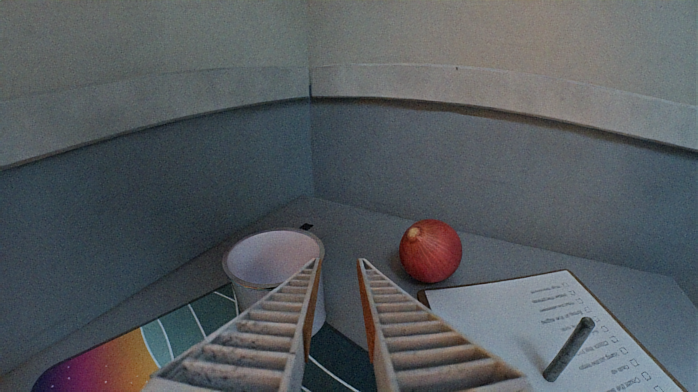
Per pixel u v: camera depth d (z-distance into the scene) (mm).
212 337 68
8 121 120
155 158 269
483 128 371
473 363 59
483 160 388
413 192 468
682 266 249
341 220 443
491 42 317
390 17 373
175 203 305
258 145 418
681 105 197
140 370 168
